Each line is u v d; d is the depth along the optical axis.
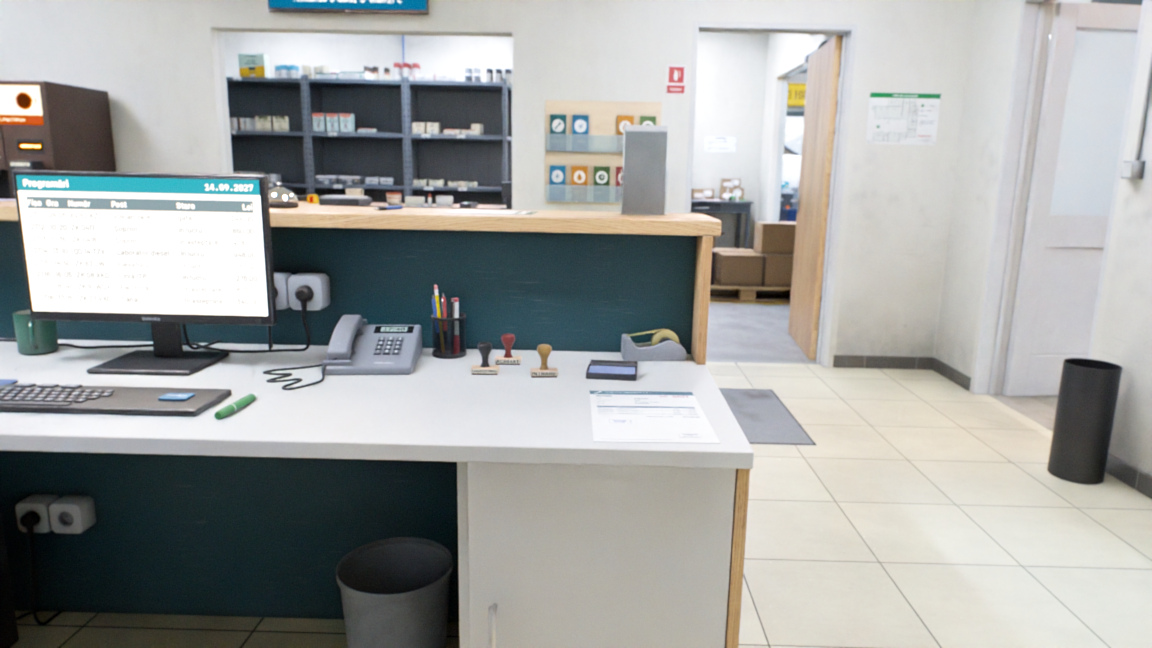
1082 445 3.018
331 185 6.877
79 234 1.591
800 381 4.494
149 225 1.585
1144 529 2.660
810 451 3.351
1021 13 3.899
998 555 2.454
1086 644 1.991
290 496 1.964
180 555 2.002
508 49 9.858
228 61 9.946
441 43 9.857
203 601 2.028
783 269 7.279
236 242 1.589
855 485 2.990
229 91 7.122
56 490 1.971
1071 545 2.532
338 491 1.959
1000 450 3.411
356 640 1.635
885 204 4.627
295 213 1.717
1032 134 4.002
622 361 1.752
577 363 1.754
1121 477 3.077
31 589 2.030
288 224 1.723
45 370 1.605
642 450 1.216
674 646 1.307
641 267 1.829
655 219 1.709
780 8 4.413
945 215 4.634
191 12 4.471
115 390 1.426
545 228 1.715
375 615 1.596
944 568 2.365
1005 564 2.397
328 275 1.846
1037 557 2.446
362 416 1.349
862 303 4.752
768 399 4.102
